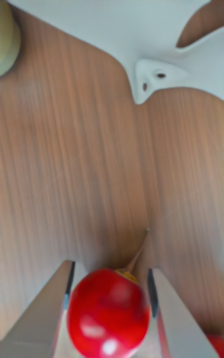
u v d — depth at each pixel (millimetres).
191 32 216
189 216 220
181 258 222
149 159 223
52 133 234
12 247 242
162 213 223
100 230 231
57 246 236
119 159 226
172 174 221
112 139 227
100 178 229
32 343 139
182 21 146
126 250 228
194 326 161
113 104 226
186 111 218
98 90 227
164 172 222
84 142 230
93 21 146
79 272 234
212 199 217
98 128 228
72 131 231
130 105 224
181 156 220
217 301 219
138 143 224
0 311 245
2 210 242
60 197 234
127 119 225
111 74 225
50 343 142
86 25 146
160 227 224
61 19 137
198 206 219
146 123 223
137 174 225
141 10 146
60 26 139
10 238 242
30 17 233
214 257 219
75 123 231
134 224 226
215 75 194
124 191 227
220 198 217
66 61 230
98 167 229
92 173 230
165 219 223
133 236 227
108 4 142
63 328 238
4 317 245
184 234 221
